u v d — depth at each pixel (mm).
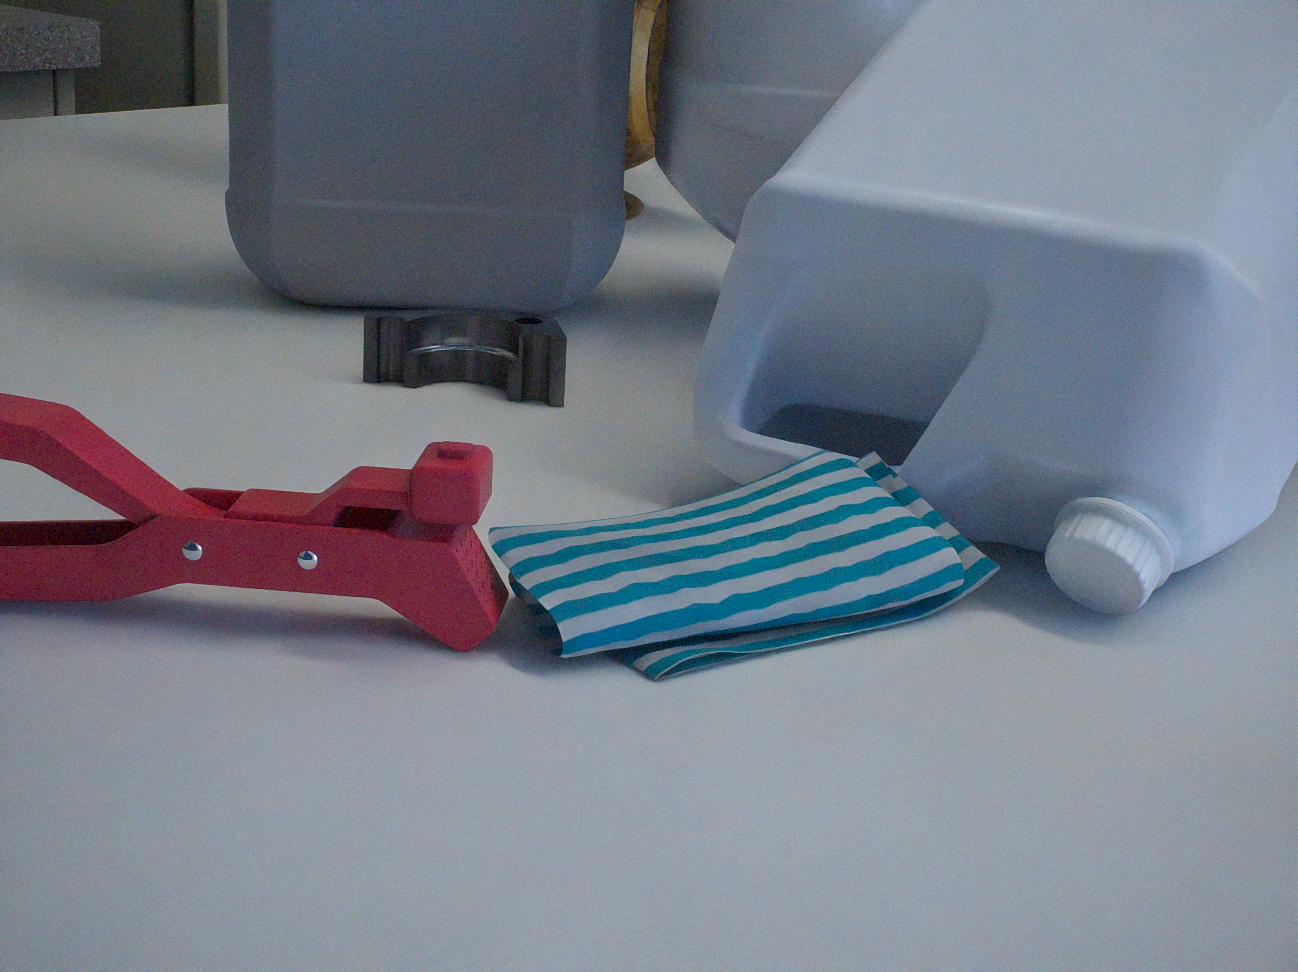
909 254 652
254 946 412
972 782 503
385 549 556
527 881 443
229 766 489
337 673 546
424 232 922
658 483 722
